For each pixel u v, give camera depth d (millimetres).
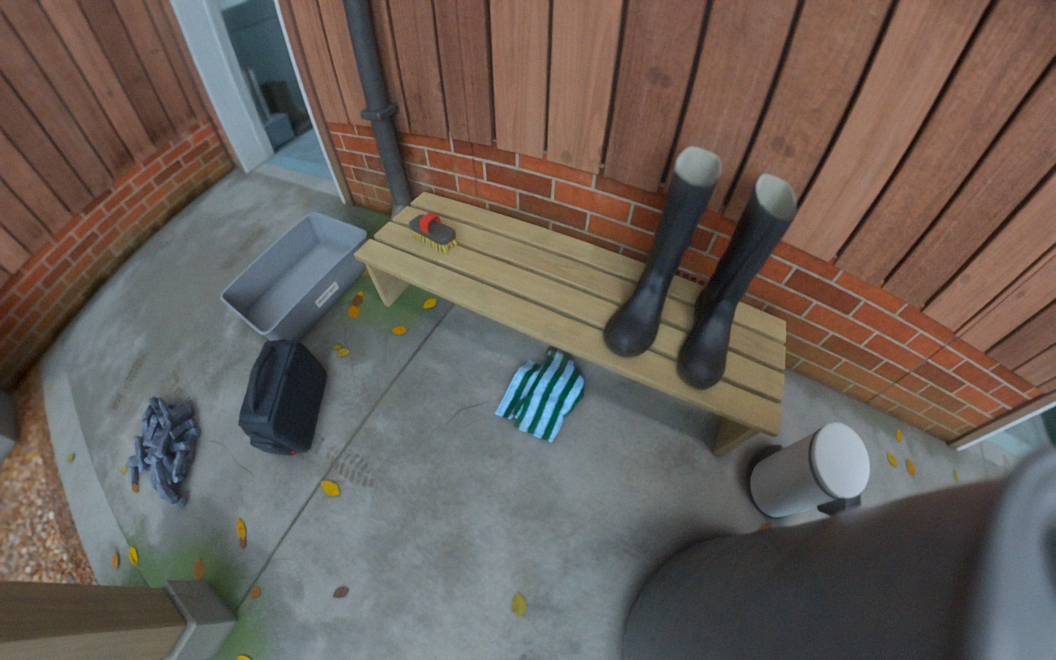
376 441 849
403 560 676
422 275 901
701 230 809
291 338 987
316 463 801
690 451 836
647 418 896
